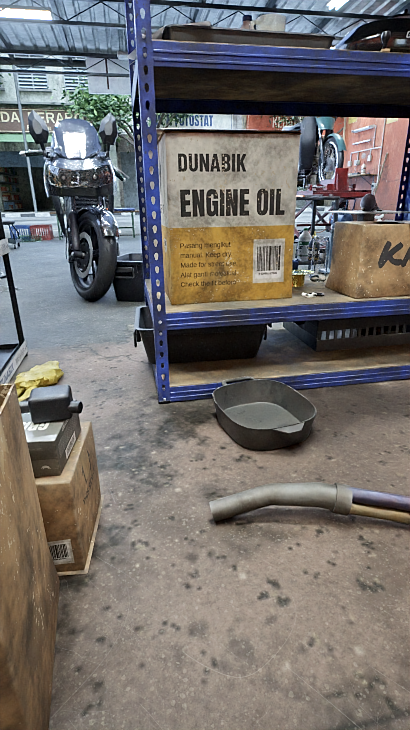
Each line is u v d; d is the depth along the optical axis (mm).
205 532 846
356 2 5480
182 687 578
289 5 5473
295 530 848
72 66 7031
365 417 1278
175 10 5533
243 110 1653
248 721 540
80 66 7049
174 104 1600
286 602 698
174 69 1229
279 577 744
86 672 598
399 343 1717
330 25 6127
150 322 1775
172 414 1311
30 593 520
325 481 993
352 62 1121
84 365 1709
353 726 533
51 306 2667
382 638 639
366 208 1669
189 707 556
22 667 461
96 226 2543
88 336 2071
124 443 1159
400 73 1154
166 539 830
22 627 472
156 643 636
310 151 4890
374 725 534
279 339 1803
